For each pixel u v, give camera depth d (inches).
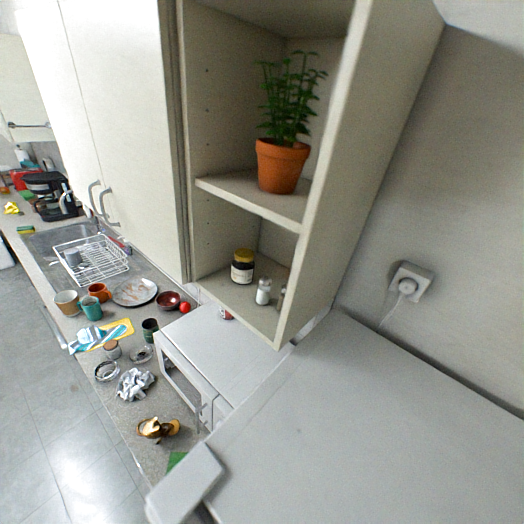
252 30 19.55
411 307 24.68
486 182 17.66
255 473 15.30
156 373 41.75
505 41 14.80
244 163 25.66
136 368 42.07
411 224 21.87
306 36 20.83
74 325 47.70
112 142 26.56
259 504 14.16
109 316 50.42
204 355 33.60
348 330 25.98
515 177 16.63
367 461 16.50
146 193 25.78
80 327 47.48
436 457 17.17
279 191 20.38
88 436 62.97
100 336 45.71
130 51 18.60
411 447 17.50
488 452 17.81
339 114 11.73
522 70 14.79
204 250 27.29
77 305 48.02
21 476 55.48
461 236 19.81
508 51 14.87
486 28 15.08
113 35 19.25
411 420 19.05
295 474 15.49
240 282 28.52
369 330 26.32
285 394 19.60
